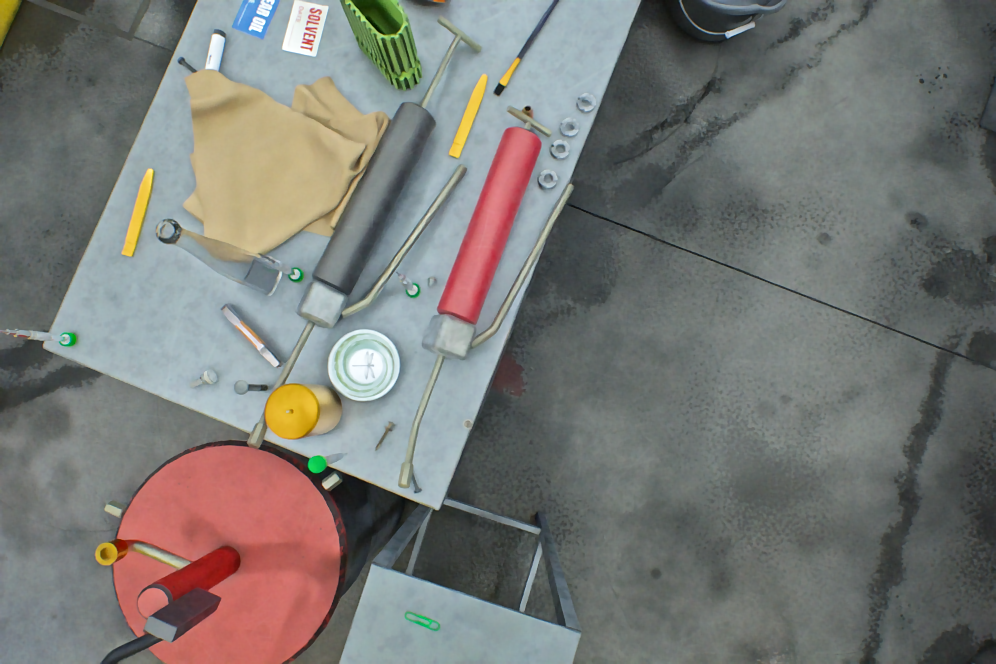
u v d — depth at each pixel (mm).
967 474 1710
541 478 1723
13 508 1734
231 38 910
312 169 881
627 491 1717
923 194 1772
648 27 1821
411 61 839
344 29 909
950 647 1674
